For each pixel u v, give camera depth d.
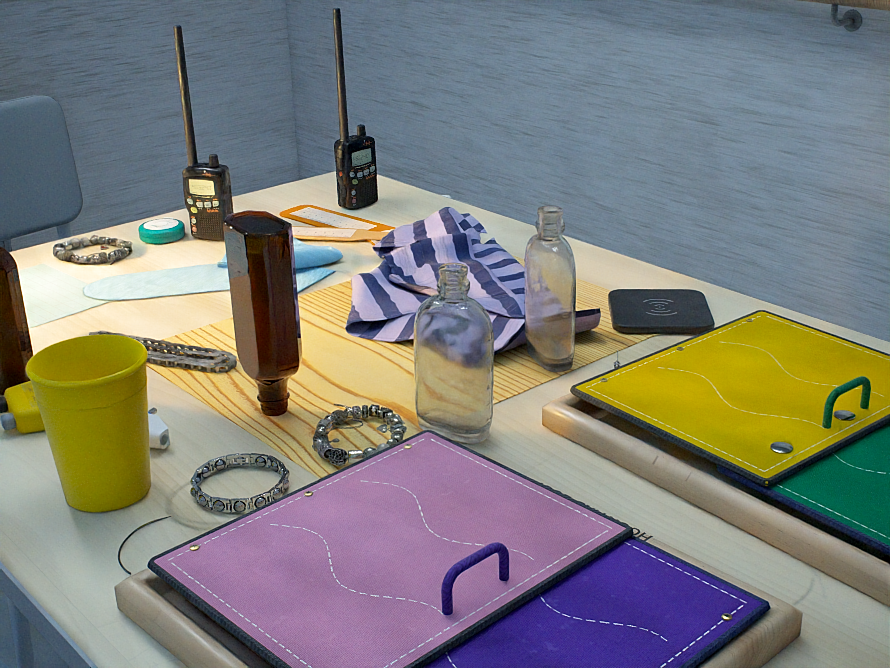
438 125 3.235
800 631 0.675
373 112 3.442
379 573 0.692
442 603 0.653
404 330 1.060
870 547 0.743
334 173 1.546
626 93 2.697
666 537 0.771
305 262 1.216
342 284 1.187
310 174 3.787
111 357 0.838
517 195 3.072
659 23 2.571
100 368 0.841
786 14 2.330
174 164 3.544
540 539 0.719
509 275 1.190
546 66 2.864
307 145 3.754
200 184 1.296
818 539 0.731
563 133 2.884
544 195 2.995
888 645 0.668
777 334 0.979
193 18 3.447
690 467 0.811
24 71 3.178
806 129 2.368
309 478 0.850
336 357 1.031
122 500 0.817
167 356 1.028
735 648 0.639
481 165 3.146
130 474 0.813
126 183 3.462
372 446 0.888
